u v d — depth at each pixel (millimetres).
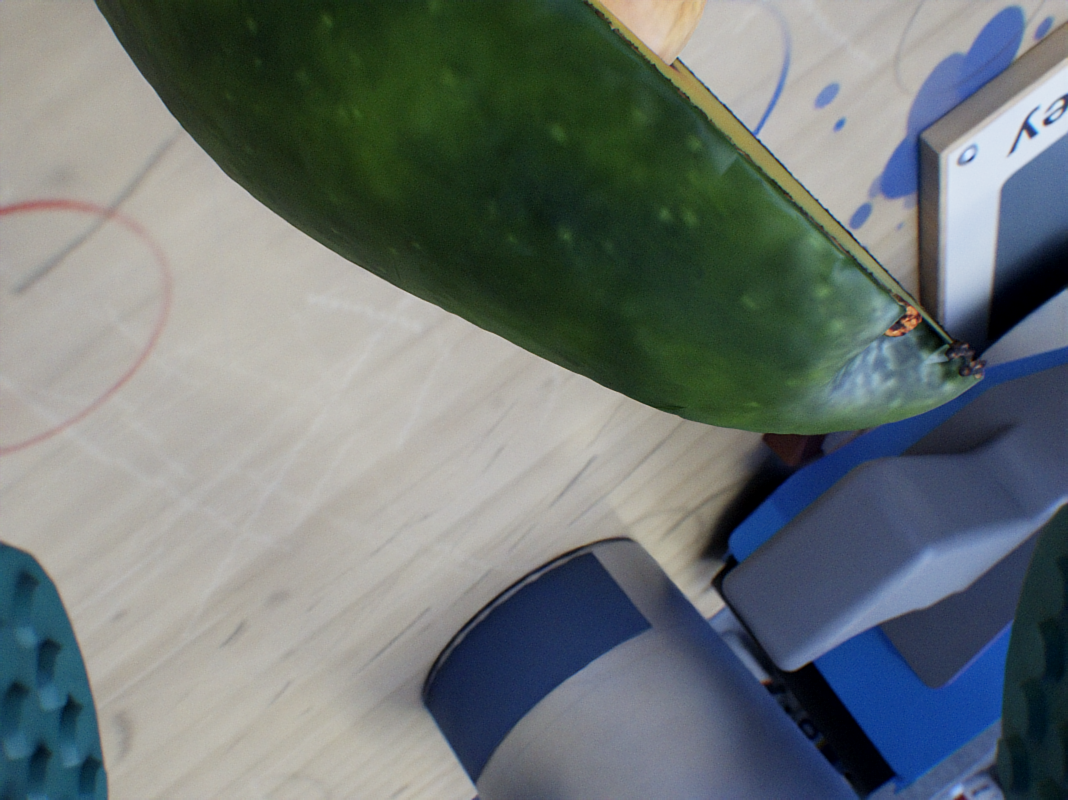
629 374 119
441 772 469
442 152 111
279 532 306
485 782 392
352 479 307
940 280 391
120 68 196
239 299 244
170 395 252
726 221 106
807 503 422
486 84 107
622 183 107
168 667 320
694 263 108
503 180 110
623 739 368
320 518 311
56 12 184
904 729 412
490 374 309
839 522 300
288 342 261
